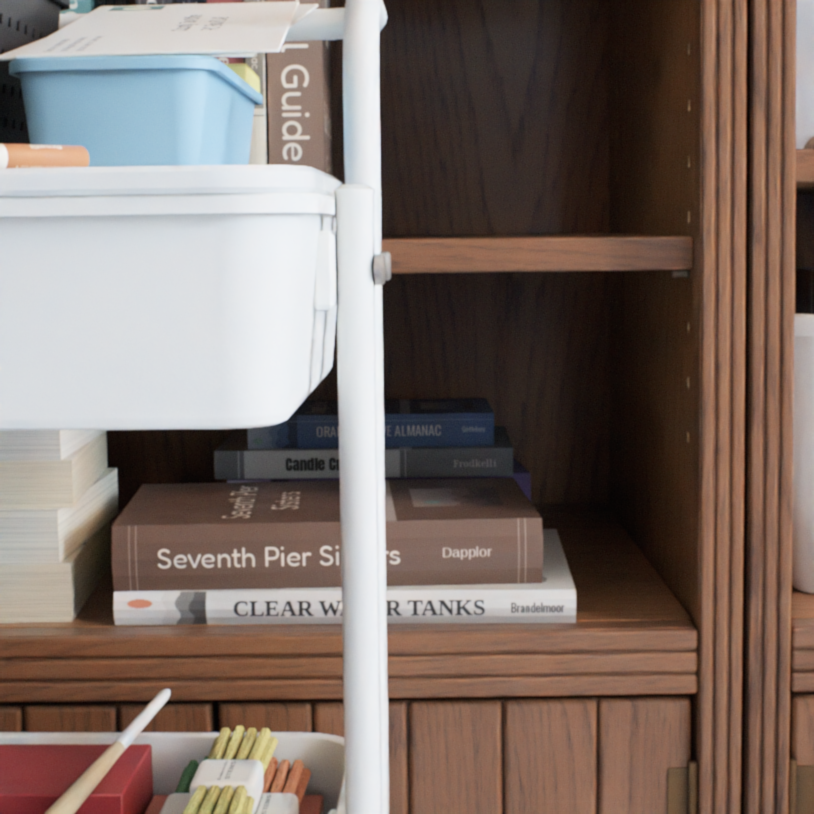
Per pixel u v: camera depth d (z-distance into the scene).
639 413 1.227
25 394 0.633
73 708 0.977
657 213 1.129
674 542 1.076
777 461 0.957
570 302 1.392
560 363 1.397
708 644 0.966
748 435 0.960
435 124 1.377
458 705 0.978
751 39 0.937
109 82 0.688
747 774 0.976
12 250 0.623
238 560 0.992
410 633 0.969
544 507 1.388
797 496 1.045
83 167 0.611
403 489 1.114
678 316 1.050
